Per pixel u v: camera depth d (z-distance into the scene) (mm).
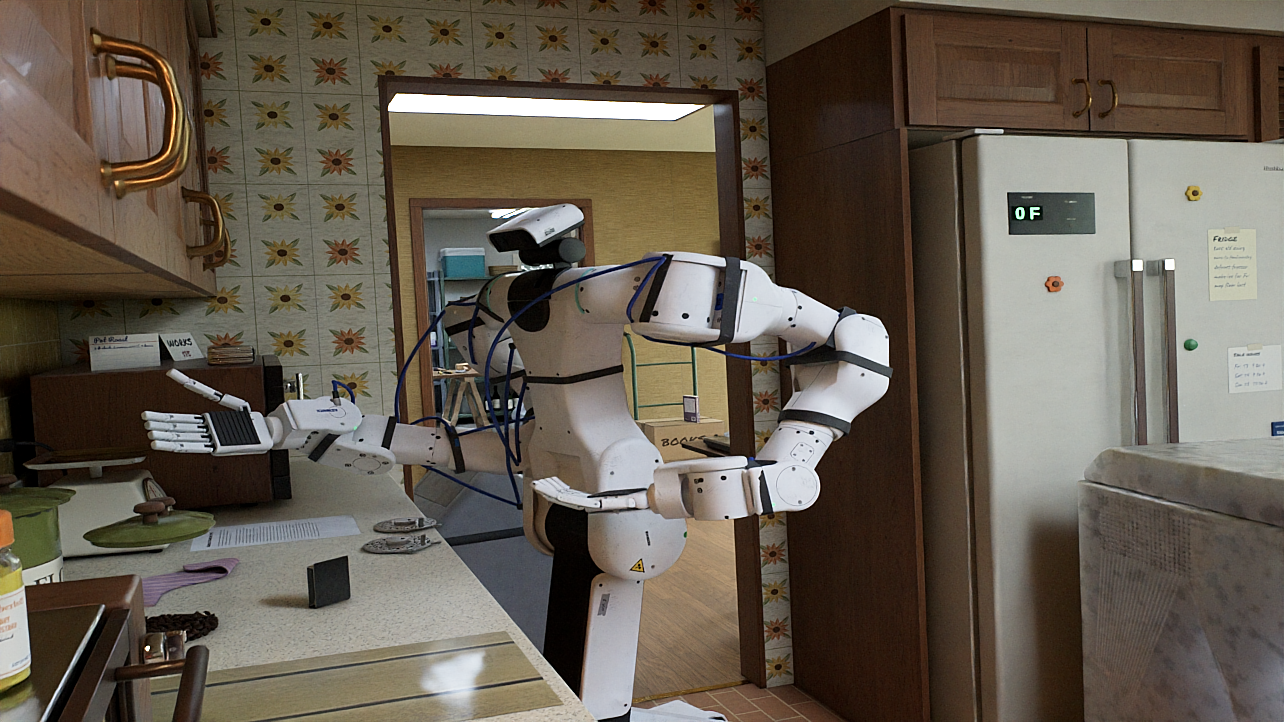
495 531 2642
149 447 1621
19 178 383
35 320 1992
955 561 2248
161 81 613
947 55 2268
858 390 1423
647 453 1498
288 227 2386
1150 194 2236
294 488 2026
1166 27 2492
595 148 5741
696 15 2709
